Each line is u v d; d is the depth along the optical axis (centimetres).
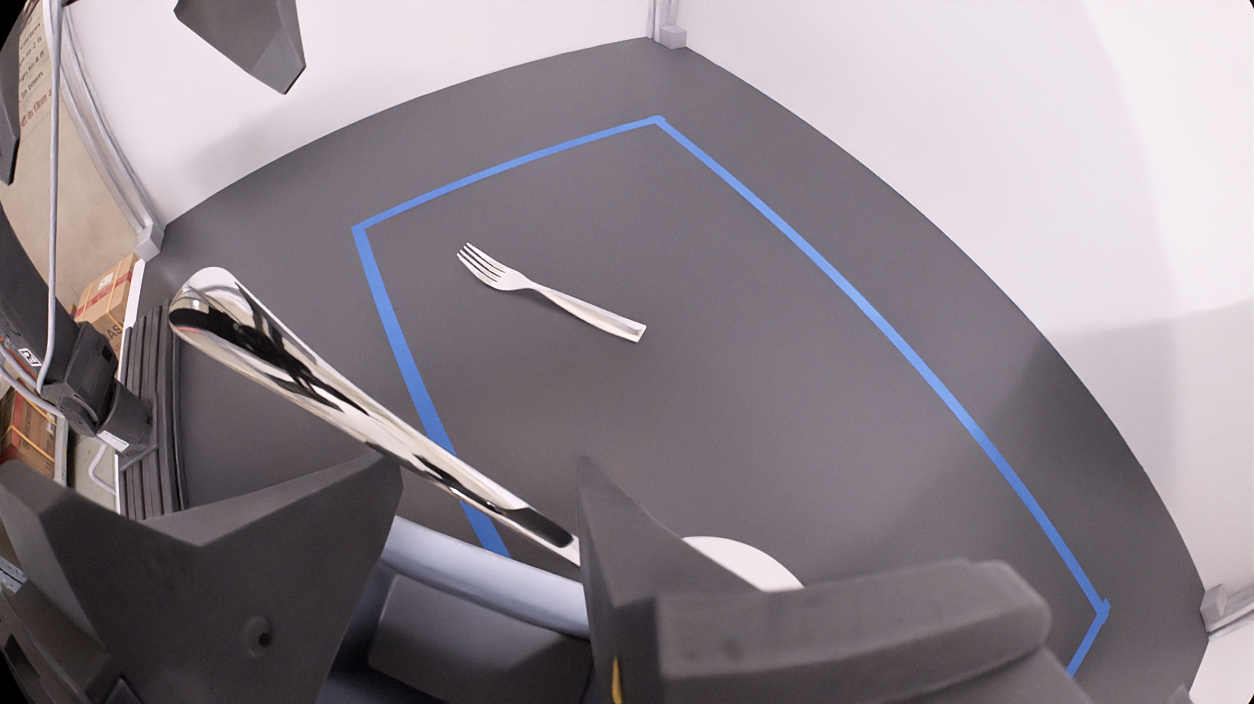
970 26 39.8
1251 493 21.8
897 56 50.7
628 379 43.9
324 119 63.7
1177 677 22.7
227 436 37.7
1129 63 25.2
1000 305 51.8
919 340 47.9
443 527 35.7
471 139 63.6
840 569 35.1
